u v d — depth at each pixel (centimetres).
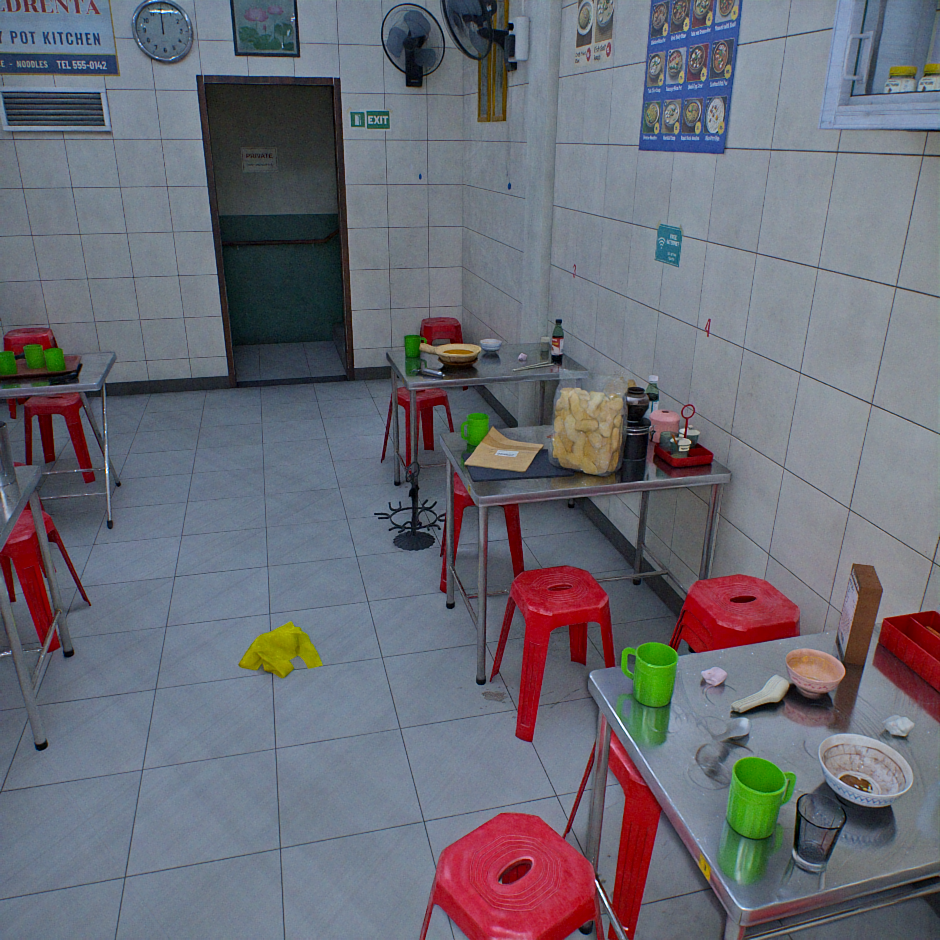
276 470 462.0
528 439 298.4
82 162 528.3
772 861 124.5
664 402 317.8
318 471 461.1
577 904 151.4
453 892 153.5
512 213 485.4
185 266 569.0
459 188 595.8
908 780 133.1
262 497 427.5
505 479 263.4
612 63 334.9
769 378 248.9
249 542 380.3
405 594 338.5
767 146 239.0
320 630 313.3
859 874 122.3
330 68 543.9
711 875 123.8
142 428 525.8
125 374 586.9
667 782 140.0
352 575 352.8
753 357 256.2
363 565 361.0
